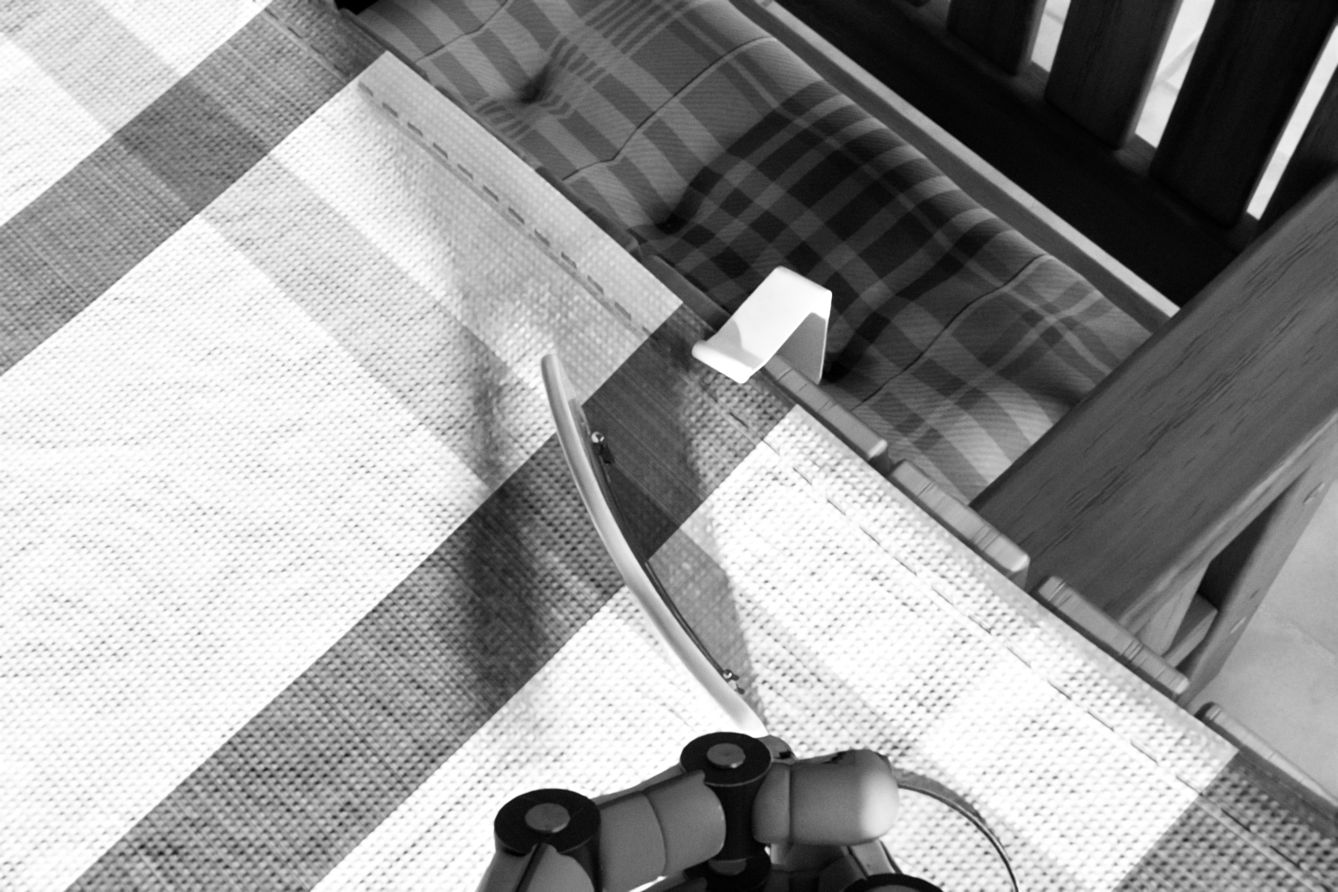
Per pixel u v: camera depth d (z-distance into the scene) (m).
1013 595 0.325
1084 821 0.304
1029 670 0.318
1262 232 0.566
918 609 0.327
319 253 0.388
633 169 0.741
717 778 0.216
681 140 0.739
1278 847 0.296
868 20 0.695
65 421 0.379
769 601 0.332
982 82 0.659
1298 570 1.107
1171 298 0.644
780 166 0.719
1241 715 1.072
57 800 0.339
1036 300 0.680
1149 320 0.759
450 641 0.340
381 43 0.415
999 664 0.319
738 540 0.339
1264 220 0.562
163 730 0.342
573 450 0.309
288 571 0.353
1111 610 0.468
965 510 0.336
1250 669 1.084
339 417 0.368
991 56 0.652
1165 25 0.573
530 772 0.325
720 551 0.339
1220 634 0.902
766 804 0.217
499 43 0.784
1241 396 0.490
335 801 0.329
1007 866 0.301
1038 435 0.660
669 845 0.211
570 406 0.319
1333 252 0.505
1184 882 0.296
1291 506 0.722
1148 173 0.622
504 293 0.375
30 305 0.396
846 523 0.337
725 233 0.713
